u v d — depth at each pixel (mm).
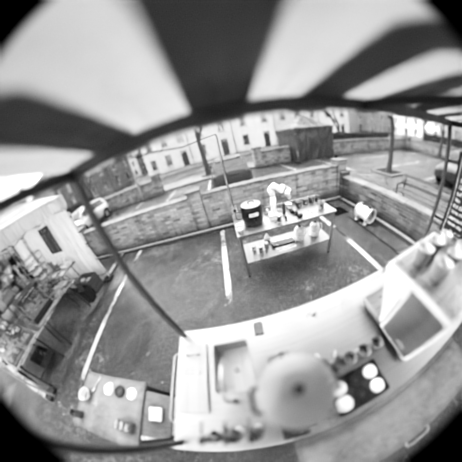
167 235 4331
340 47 176
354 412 358
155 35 120
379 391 383
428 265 480
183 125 430
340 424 335
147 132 421
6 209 168
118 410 471
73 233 2656
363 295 948
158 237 4324
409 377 350
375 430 223
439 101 155
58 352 1300
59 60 73
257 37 168
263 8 105
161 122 414
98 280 2979
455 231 626
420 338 358
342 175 3975
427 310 354
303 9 101
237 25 137
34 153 207
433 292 347
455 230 626
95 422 346
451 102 123
